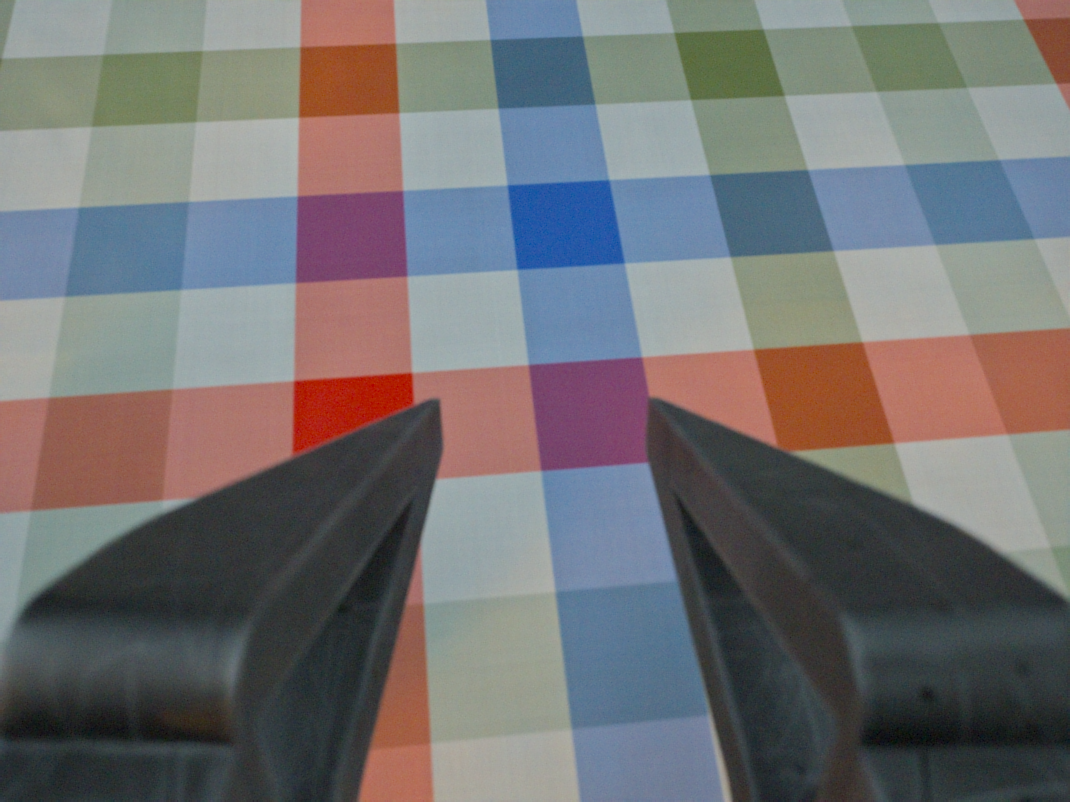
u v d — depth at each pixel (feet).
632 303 0.851
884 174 0.938
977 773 0.226
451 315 0.837
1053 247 0.903
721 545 0.347
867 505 0.311
